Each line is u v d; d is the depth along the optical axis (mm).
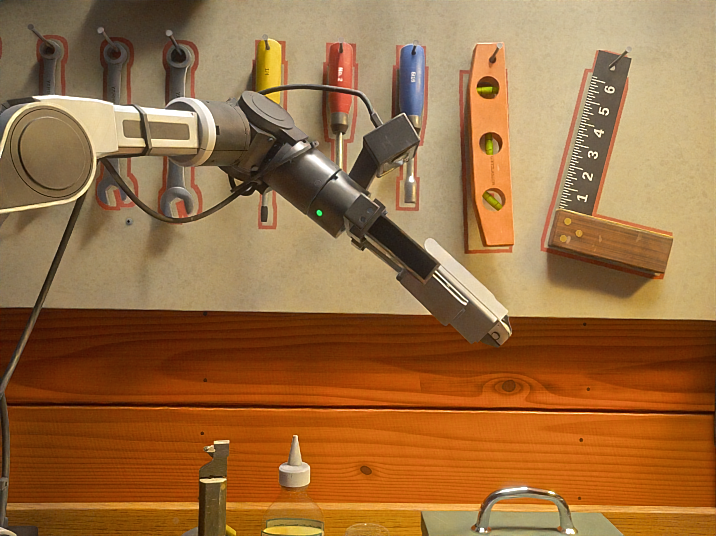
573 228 724
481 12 732
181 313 758
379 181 731
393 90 729
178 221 575
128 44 716
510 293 740
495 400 776
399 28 728
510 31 734
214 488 586
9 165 370
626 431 783
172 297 724
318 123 727
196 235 724
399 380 771
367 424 770
